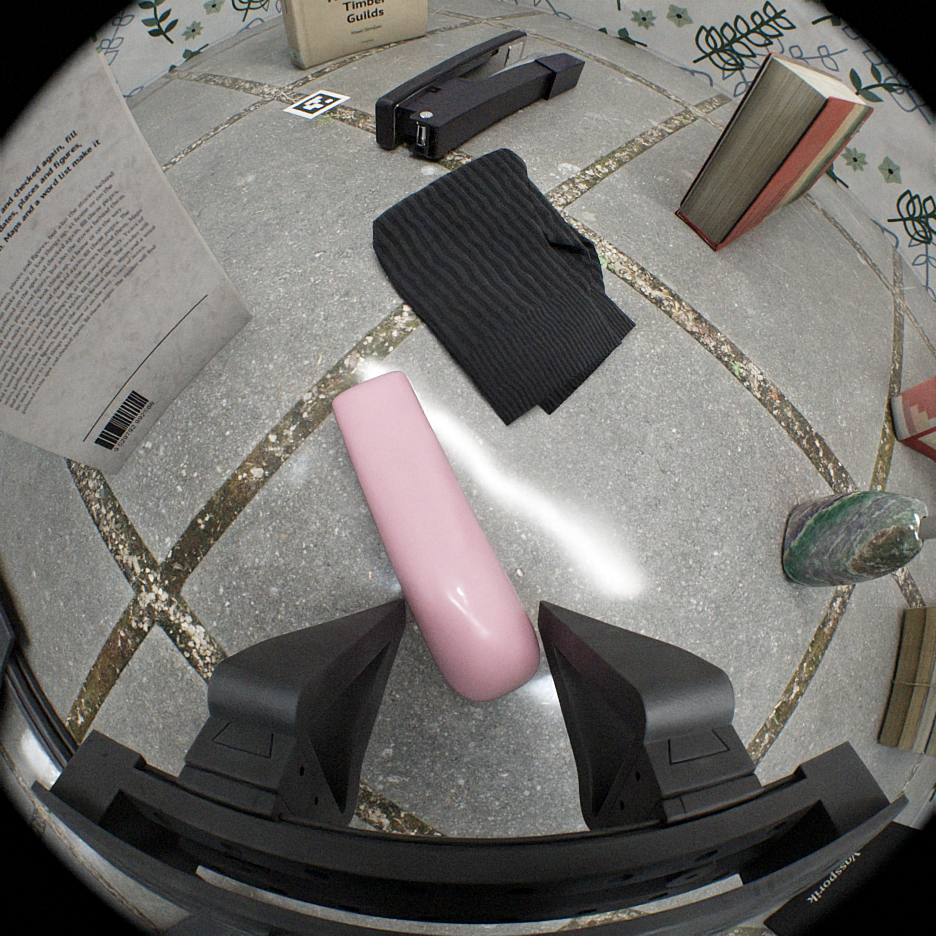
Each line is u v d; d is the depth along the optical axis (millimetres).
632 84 284
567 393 186
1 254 51
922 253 251
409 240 189
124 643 147
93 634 145
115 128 60
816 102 96
